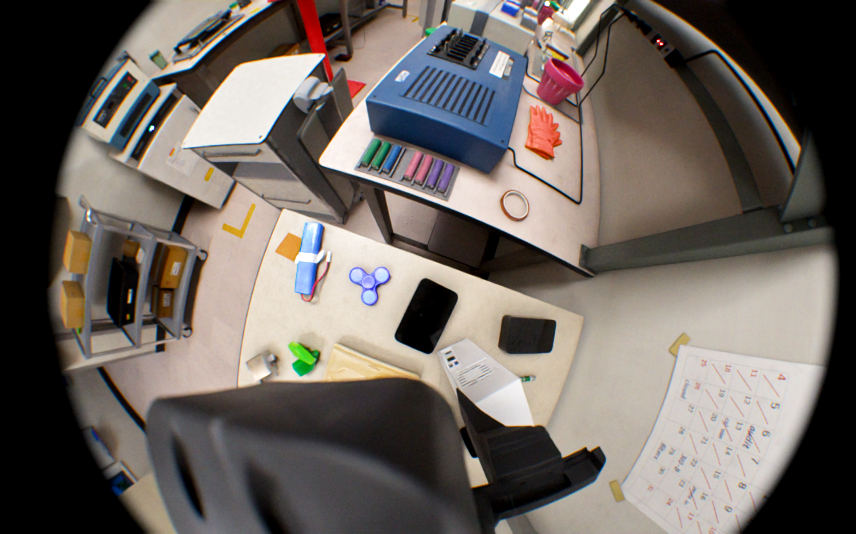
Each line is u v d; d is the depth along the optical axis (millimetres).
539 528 216
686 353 173
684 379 160
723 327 124
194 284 895
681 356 180
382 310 344
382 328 341
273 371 273
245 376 271
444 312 329
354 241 344
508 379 188
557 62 384
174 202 733
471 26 356
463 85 306
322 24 910
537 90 474
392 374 327
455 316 367
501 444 63
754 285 85
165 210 668
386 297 347
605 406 284
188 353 816
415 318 319
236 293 991
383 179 363
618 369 296
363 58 1321
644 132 324
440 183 363
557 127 471
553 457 53
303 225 326
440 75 298
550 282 637
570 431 328
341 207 1048
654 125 288
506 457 60
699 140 172
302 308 315
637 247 294
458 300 371
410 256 361
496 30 351
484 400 172
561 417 373
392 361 338
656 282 273
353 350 310
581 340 426
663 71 214
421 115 285
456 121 293
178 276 731
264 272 303
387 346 339
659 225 285
